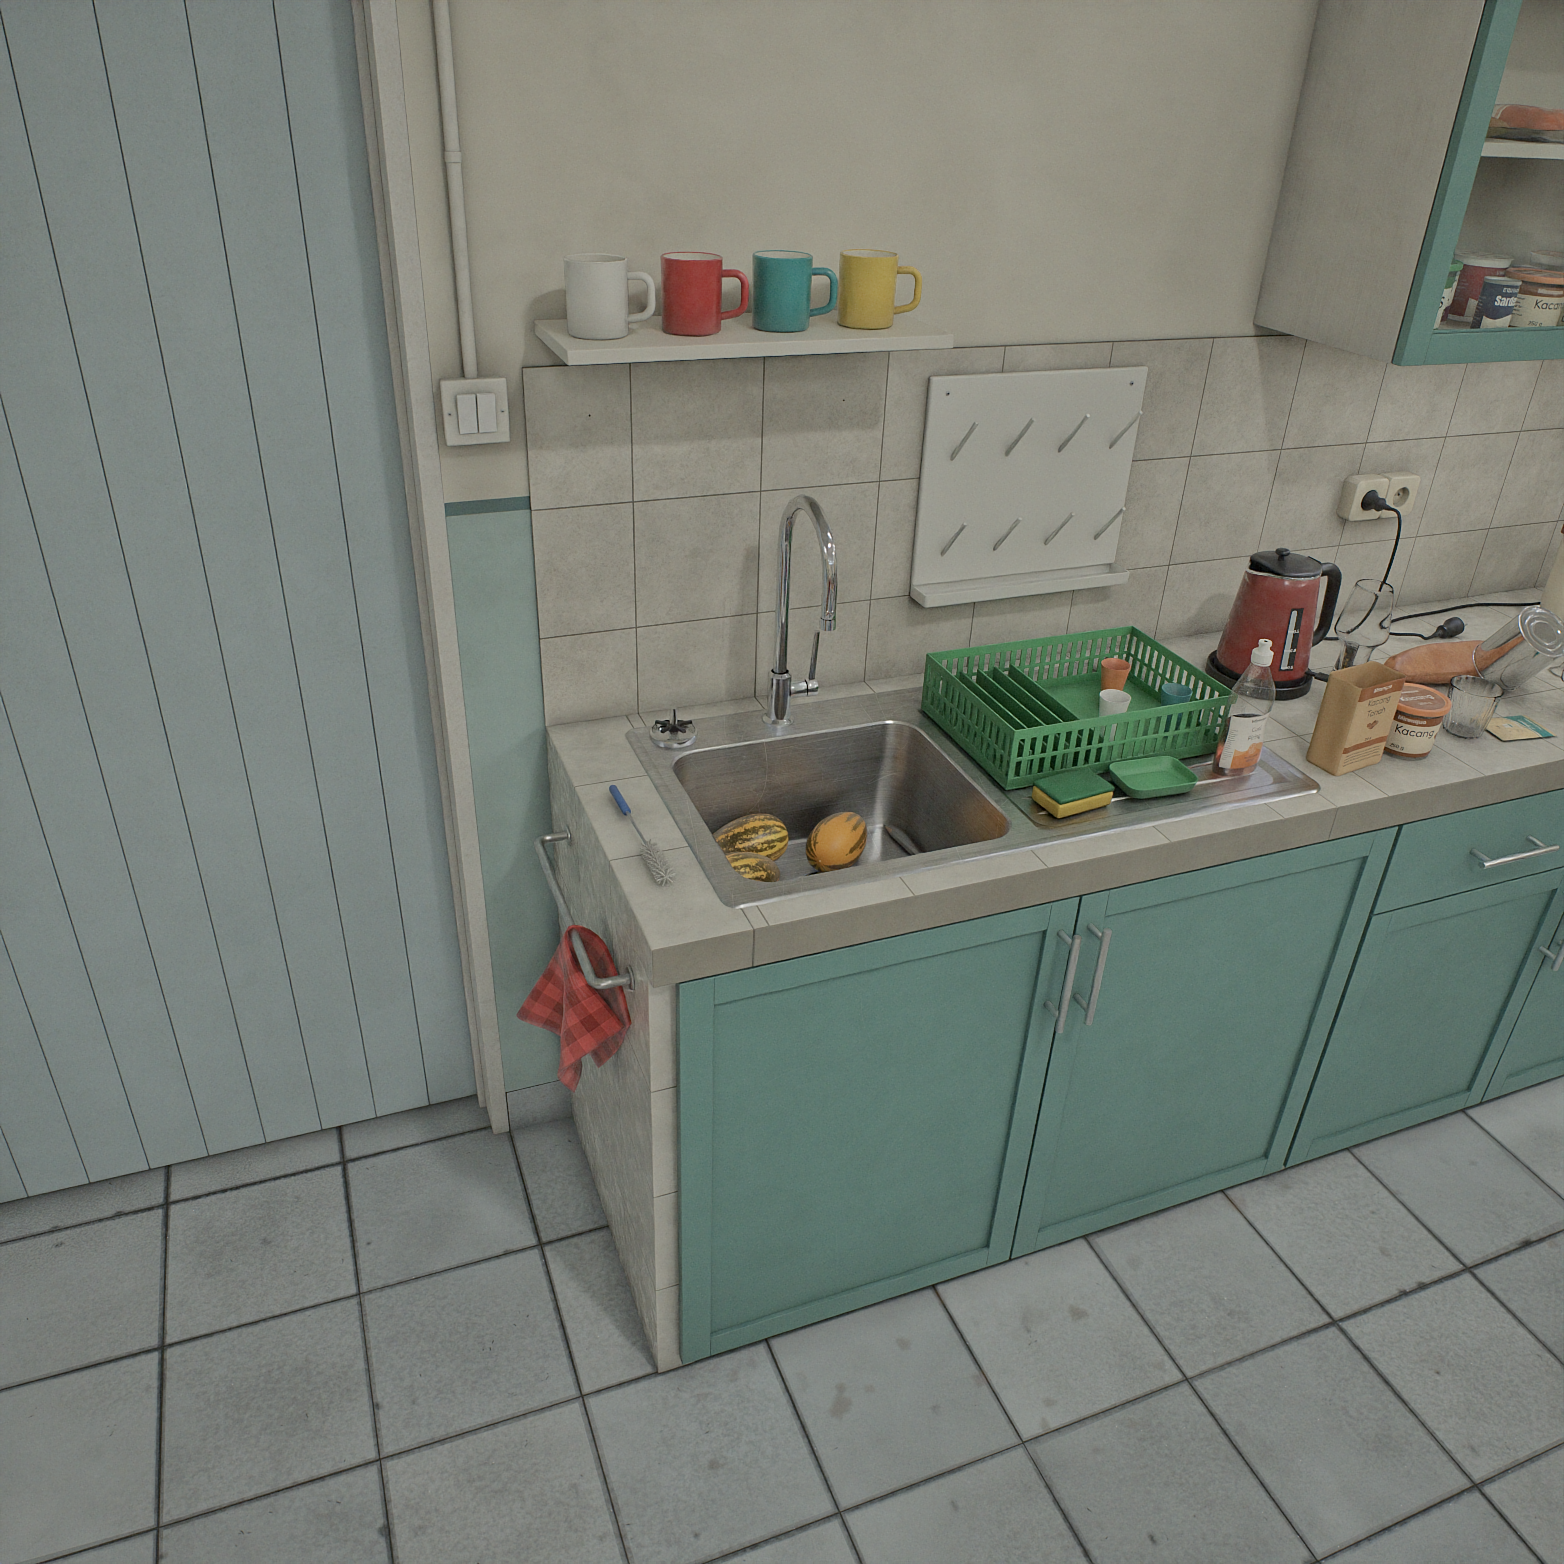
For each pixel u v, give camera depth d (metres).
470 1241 2.132
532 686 1.923
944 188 1.779
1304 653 2.123
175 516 1.716
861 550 2.013
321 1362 1.924
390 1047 2.291
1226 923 1.887
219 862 1.990
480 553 1.791
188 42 1.464
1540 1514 1.778
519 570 1.825
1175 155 1.884
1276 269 2.014
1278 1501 1.787
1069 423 2.026
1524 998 2.326
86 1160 2.168
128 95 1.468
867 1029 1.707
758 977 1.574
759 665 2.048
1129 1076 1.987
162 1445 1.797
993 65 1.719
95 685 1.786
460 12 1.461
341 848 2.058
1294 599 2.069
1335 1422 1.896
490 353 1.662
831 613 1.726
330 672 1.906
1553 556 2.646
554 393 1.713
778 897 1.582
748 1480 1.790
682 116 1.606
